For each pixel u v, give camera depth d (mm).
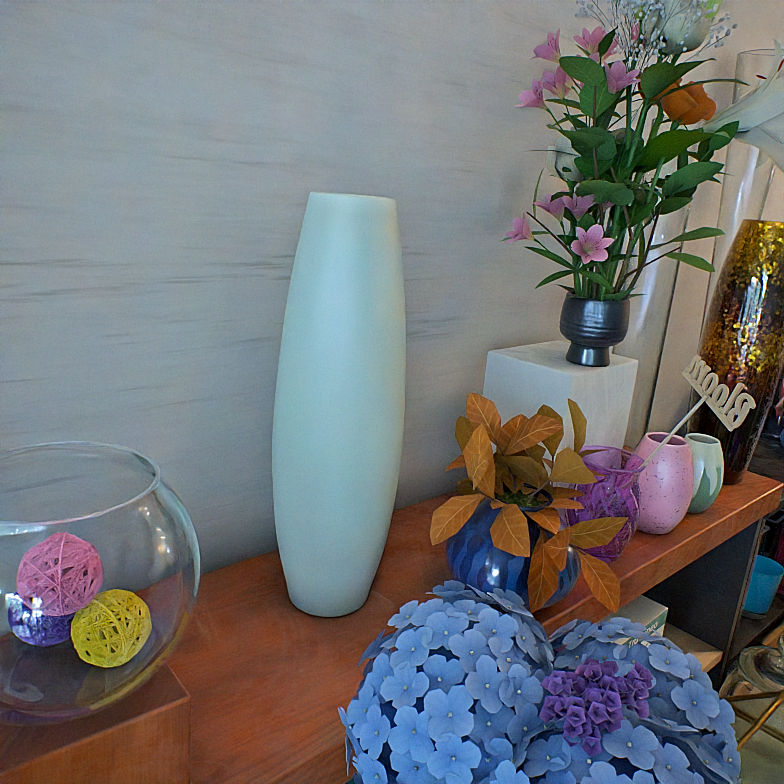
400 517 912
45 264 578
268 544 820
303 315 602
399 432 652
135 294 635
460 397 986
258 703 572
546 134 961
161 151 617
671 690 468
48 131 554
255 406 756
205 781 496
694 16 701
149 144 609
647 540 907
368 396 611
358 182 769
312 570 661
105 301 619
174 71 607
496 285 974
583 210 777
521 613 461
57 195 570
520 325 1036
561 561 622
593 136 750
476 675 412
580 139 769
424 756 408
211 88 632
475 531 717
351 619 692
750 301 1022
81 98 563
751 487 1112
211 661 616
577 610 753
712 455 970
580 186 766
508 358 892
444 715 405
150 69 593
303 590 679
